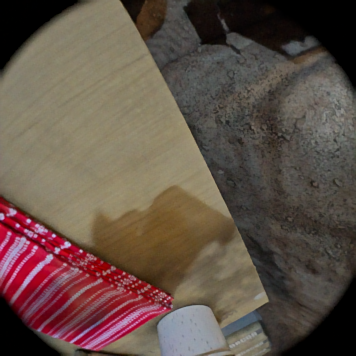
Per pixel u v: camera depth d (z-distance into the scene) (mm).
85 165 132
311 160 554
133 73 114
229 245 208
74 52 100
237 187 898
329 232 694
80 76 107
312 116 502
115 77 112
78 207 144
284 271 1147
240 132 692
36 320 178
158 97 124
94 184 139
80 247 161
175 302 233
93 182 139
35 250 130
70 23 92
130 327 210
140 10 674
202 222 182
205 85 711
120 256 176
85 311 185
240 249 216
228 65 696
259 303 301
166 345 208
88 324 198
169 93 125
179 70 755
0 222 114
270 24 740
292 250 934
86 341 212
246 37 725
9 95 100
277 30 700
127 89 117
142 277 196
